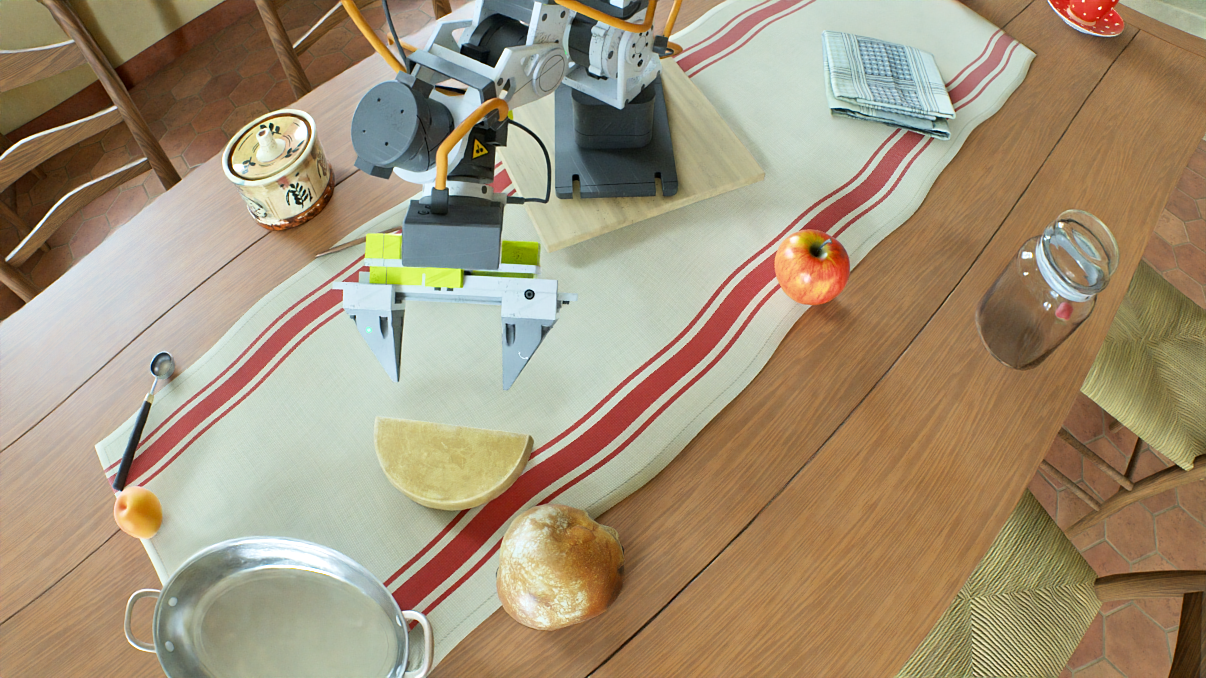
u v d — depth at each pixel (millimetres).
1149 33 954
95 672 465
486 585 522
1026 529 824
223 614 497
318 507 552
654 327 637
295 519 546
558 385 609
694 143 735
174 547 526
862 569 524
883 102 770
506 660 494
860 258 675
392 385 609
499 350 626
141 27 1920
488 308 648
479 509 553
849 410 595
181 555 523
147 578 511
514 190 719
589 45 585
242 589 509
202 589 501
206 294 662
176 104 1964
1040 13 962
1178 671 586
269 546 506
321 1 2215
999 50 885
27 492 545
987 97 820
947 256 681
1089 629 1135
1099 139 796
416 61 468
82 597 497
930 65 807
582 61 609
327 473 567
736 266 670
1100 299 655
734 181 708
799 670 485
